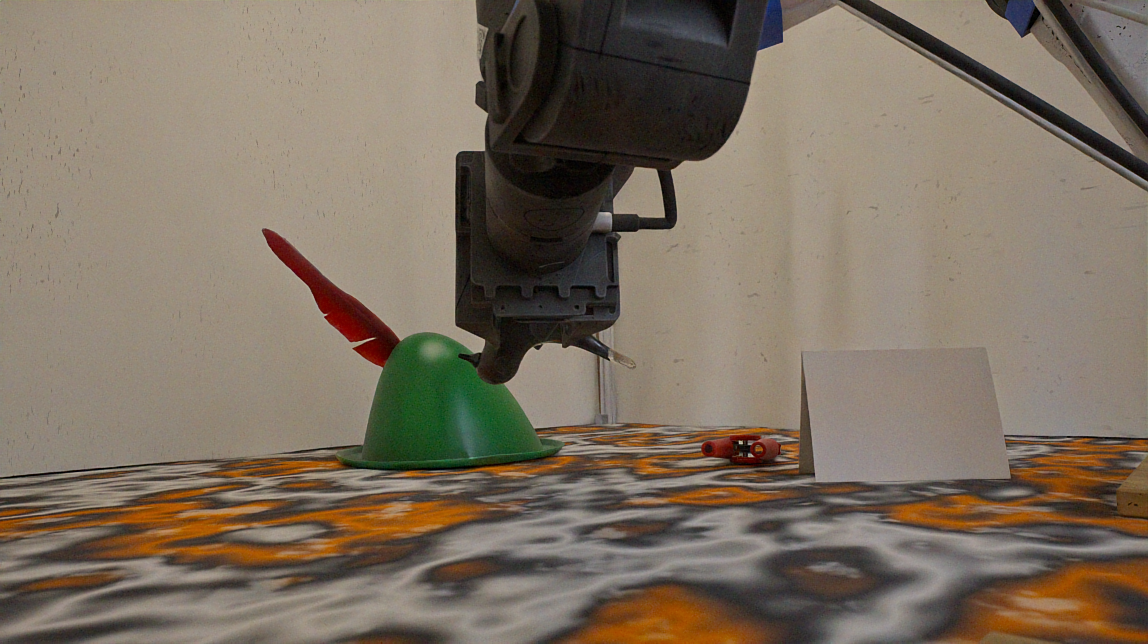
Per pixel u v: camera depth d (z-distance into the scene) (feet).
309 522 1.461
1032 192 3.034
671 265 4.212
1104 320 2.895
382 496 1.775
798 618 0.830
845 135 3.589
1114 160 1.177
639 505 1.583
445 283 3.639
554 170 0.970
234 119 2.881
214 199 2.798
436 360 2.453
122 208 2.587
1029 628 0.779
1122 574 0.971
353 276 3.267
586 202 1.024
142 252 2.622
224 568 1.106
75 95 2.516
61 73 2.492
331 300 2.588
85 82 2.537
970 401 1.903
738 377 3.956
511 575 1.039
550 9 0.768
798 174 3.711
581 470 2.200
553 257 1.226
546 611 0.875
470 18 3.899
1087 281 2.934
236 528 1.412
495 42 0.845
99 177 2.549
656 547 1.192
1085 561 1.041
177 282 2.695
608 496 1.711
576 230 1.130
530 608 0.888
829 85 3.674
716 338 4.000
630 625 0.820
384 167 3.436
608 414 4.331
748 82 0.818
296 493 1.848
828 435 1.893
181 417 2.684
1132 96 1.480
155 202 2.657
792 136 3.738
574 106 0.763
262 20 3.027
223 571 1.088
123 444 2.553
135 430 2.582
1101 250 2.907
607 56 0.746
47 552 1.229
